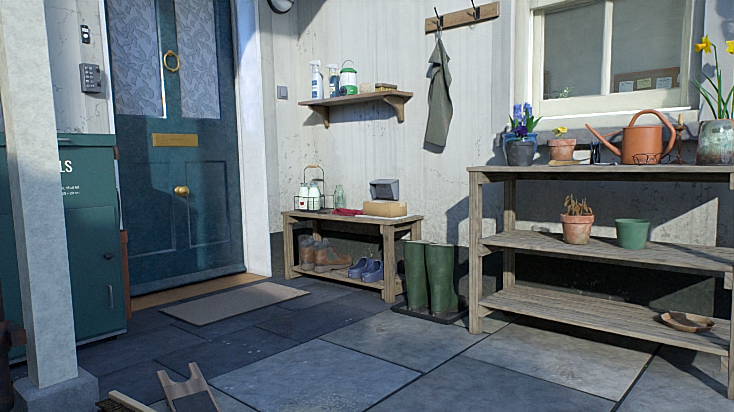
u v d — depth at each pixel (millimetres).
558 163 1964
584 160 2281
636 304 2193
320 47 3334
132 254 2950
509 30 2453
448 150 2752
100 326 2191
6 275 1926
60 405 1466
